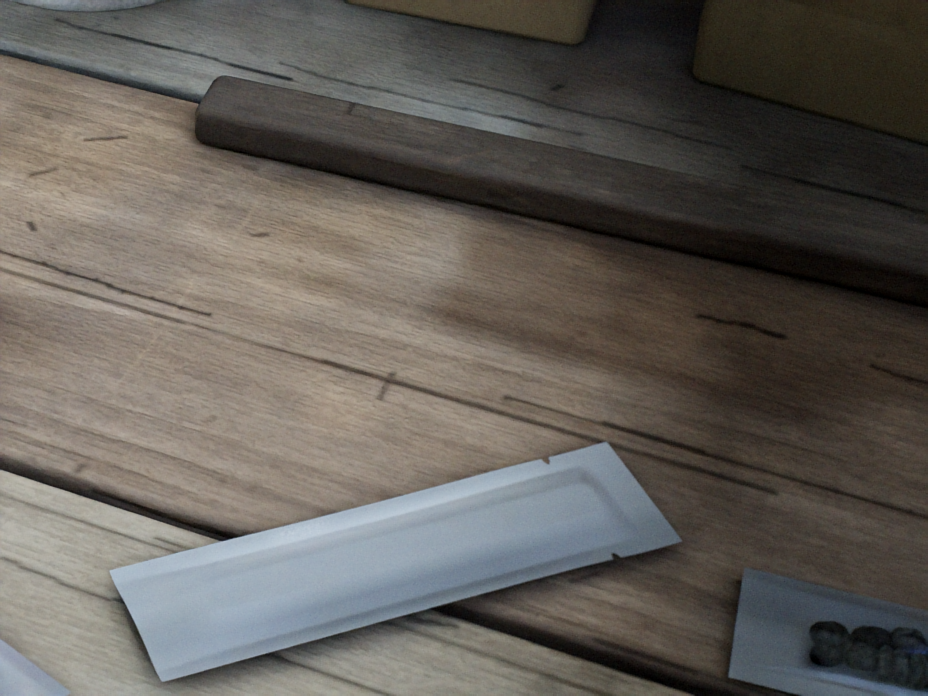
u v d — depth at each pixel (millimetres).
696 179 591
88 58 666
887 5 607
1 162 625
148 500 520
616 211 587
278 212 605
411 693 471
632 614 488
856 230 573
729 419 537
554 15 663
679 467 524
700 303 572
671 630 484
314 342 562
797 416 538
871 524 509
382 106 644
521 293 576
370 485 521
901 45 612
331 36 674
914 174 615
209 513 515
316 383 550
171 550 505
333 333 565
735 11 632
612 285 578
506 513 503
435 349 559
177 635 478
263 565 491
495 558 494
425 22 680
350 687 473
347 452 530
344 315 570
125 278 583
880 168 617
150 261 589
